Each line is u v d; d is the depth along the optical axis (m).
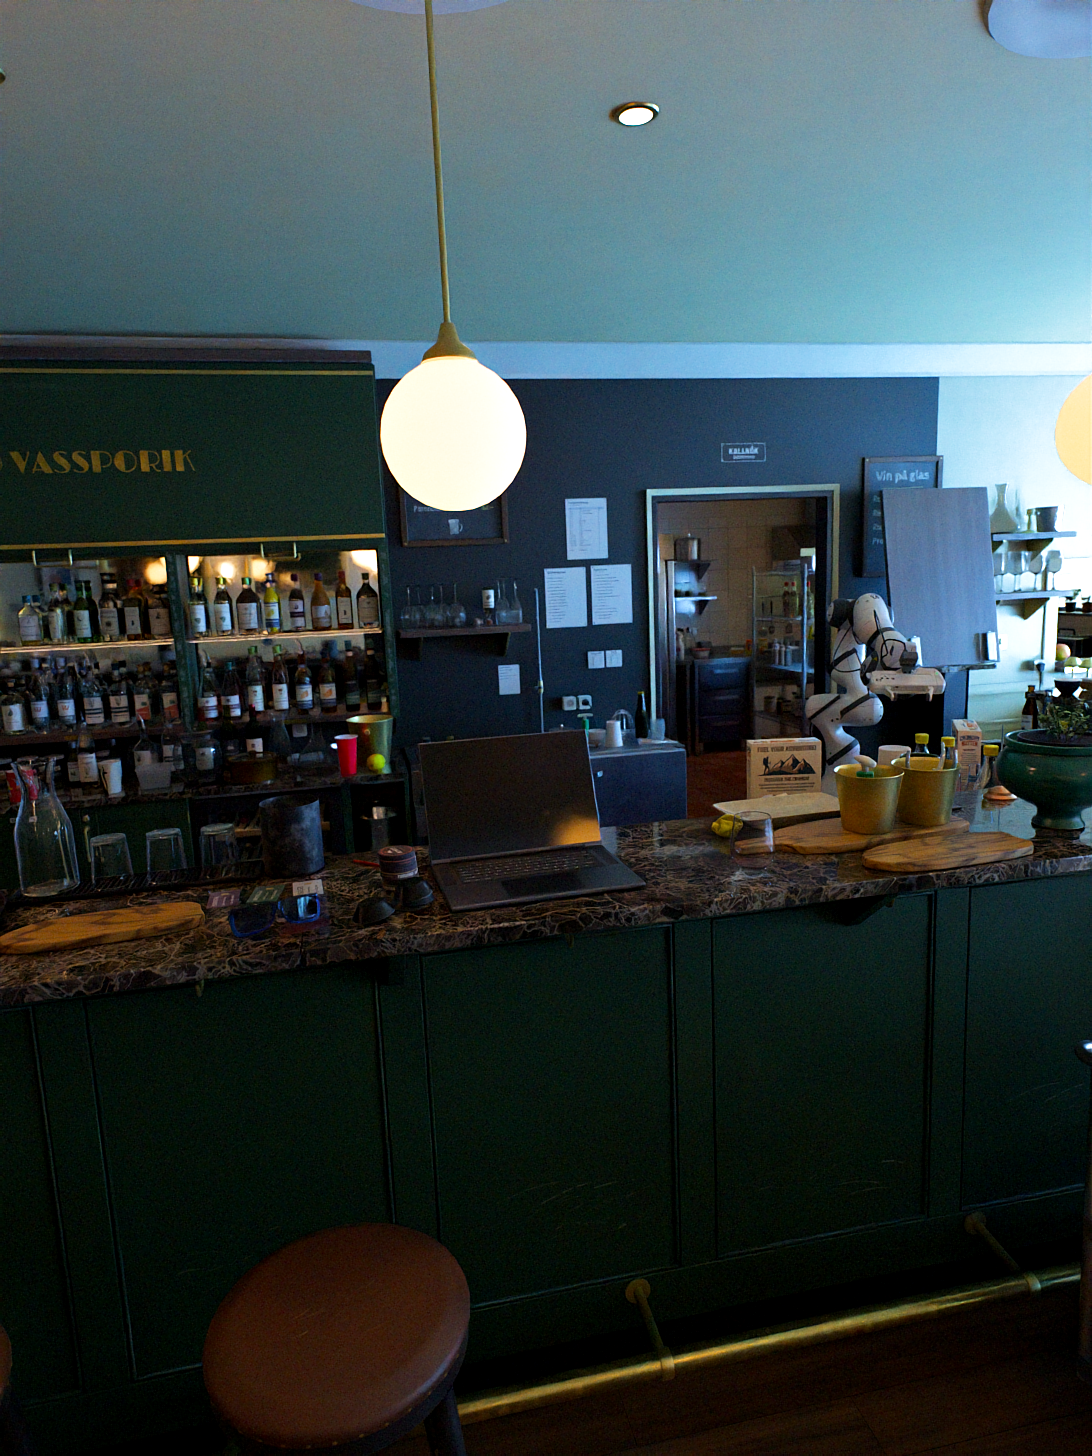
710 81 2.049
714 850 1.832
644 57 1.942
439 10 1.731
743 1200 1.977
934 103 2.203
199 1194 1.722
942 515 4.675
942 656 4.662
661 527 8.665
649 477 4.554
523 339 4.182
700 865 1.744
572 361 4.330
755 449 4.643
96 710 4.087
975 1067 2.049
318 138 2.228
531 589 4.519
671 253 3.137
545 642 4.576
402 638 4.426
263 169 2.380
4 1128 1.629
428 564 4.396
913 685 2.589
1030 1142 2.114
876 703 3.063
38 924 1.541
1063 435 1.872
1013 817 1.973
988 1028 2.040
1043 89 2.168
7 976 1.381
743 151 2.398
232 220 2.699
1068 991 2.069
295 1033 1.712
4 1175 1.642
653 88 2.067
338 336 3.999
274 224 2.740
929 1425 1.862
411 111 2.119
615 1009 1.842
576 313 3.803
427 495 1.557
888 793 1.808
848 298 3.779
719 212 2.798
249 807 3.827
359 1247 1.361
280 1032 1.705
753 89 2.093
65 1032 1.617
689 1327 1.995
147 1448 1.777
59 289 3.251
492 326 3.943
